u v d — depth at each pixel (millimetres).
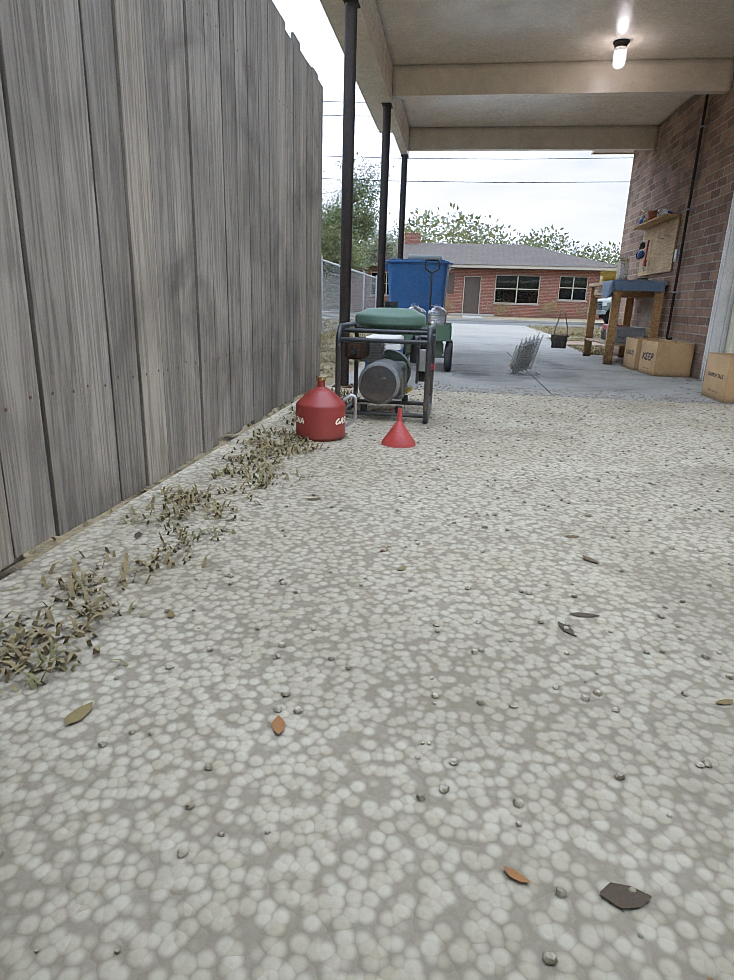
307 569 1393
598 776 803
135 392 1740
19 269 1244
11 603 1203
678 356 5581
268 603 1232
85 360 1490
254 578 1340
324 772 796
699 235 5672
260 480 2038
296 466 2248
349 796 759
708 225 5482
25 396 1288
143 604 1214
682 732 891
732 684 1009
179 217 1935
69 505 1458
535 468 2317
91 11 1420
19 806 730
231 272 2401
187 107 1946
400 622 1174
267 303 2890
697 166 5840
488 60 5354
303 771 797
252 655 1052
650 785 790
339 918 608
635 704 951
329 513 1763
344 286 4154
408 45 5090
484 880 653
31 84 1234
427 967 566
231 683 974
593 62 5301
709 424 3321
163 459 1932
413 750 840
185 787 765
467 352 7784
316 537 1582
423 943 587
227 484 2007
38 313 1302
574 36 4829
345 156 3933
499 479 2157
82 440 1492
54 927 592
